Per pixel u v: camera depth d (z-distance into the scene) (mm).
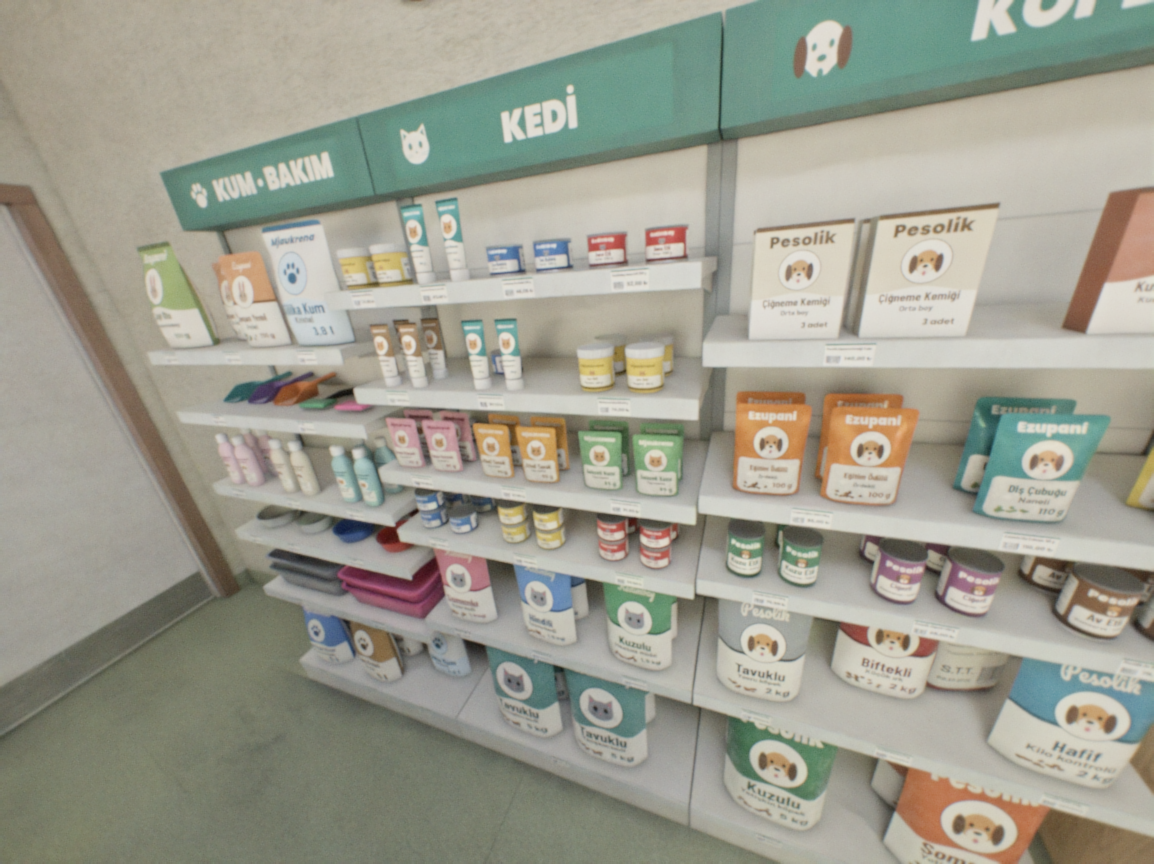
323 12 1069
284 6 1098
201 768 1554
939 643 943
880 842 1118
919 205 787
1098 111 668
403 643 1753
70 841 1376
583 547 1053
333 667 1776
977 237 542
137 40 1302
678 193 919
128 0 1257
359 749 1569
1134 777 806
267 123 1255
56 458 1827
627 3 849
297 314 1036
